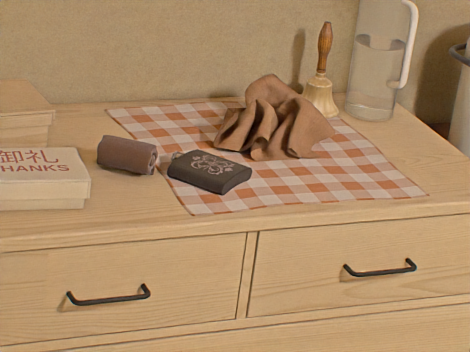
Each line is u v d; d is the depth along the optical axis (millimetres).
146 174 2086
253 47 2440
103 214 1975
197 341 2085
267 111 2221
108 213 1980
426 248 2190
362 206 2108
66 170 1976
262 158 2221
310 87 2415
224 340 2104
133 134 2249
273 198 2092
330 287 2145
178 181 2106
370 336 2219
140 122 2299
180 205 2033
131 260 1977
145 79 2380
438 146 2367
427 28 2572
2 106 2118
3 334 1943
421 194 2174
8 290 1917
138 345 2044
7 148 2019
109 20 2308
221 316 2083
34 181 1935
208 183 2076
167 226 1969
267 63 2465
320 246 2103
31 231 1901
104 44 2322
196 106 2394
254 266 2070
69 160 2008
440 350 2293
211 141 2263
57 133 2216
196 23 2375
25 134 2134
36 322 1957
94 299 1943
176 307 2043
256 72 2463
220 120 2351
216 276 2049
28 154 2009
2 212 1942
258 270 2075
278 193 2111
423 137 2396
